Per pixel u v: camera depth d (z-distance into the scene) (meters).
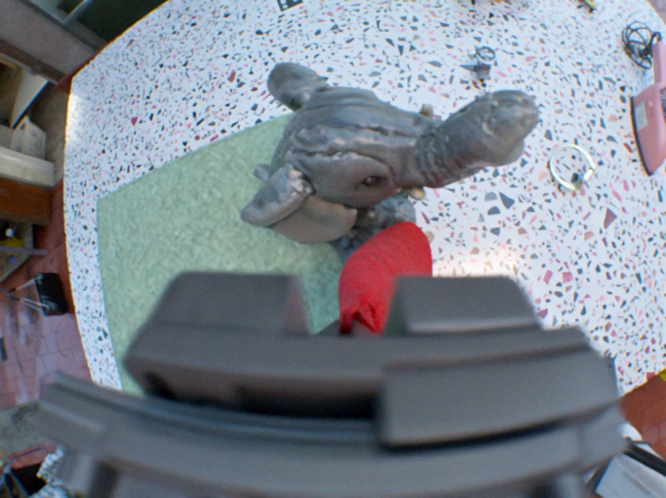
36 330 1.716
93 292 0.506
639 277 0.324
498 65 0.390
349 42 0.438
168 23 0.534
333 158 0.201
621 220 0.337
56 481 1.215
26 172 1.502
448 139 0.171
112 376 0.483
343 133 0.196
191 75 0.496
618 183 0.341
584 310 0.342
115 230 0.497
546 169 0.368
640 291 0.322
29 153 1.662
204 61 0.494
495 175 0.382
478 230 0.382
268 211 0.232
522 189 0.373
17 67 2.413
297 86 0.222
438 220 0.393
